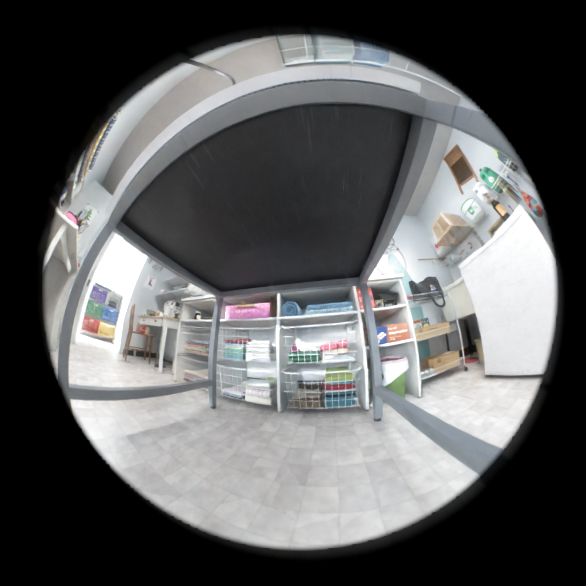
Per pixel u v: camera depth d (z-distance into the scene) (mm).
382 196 321
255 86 72
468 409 220
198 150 173
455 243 1034
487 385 251
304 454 324
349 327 1108
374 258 563
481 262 440
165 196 249
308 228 462
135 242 326
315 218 420
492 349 328
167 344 1748
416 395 596
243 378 1280
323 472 222
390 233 413
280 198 345
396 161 212
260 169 258
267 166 252
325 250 581
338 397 728
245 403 812
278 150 217
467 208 665
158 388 347
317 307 992
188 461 167
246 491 126
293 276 794
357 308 896
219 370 972
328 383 777
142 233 336
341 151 217
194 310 1387
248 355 938
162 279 2060
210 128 120
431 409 392
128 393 202
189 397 693
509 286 237
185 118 87
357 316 898
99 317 1054
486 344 386
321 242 533
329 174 277
